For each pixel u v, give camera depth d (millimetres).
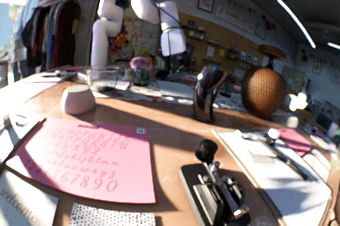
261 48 405
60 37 1073
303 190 112
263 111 429
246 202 123
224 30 2899
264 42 3264
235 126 340
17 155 85
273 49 347
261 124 394
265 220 90
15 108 173
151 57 533
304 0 908
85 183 113
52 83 405
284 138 314
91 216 80
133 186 131
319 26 1096
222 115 400
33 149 115
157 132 251
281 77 365
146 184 138
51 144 143
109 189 117
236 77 614
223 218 94
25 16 778
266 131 330
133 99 384
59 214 64
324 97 2434
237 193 107
